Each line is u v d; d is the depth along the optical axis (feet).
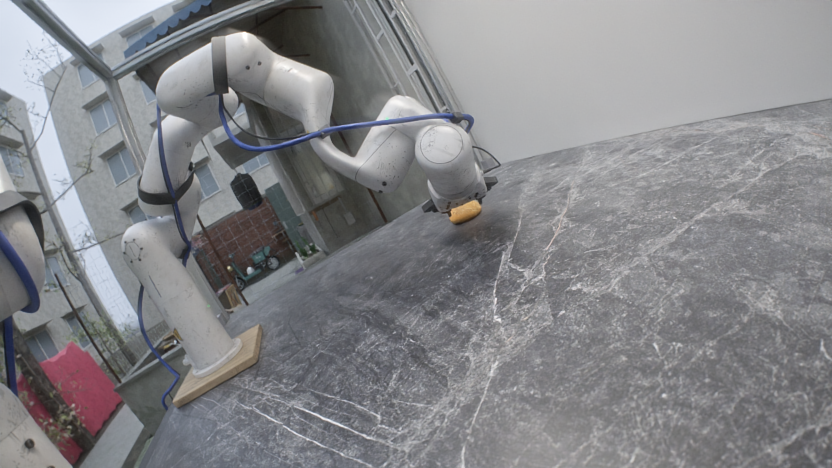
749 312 0.491
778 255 0.540
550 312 0.955
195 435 1.132
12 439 0.260
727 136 1.298
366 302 1.825
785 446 0.239
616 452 0.443
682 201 1.062
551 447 0.532
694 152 1.379
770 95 1.199
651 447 0.409
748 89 1.316
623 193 1.443
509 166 3.633
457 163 1.326
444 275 1.662
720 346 0.483
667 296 0.713
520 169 3.189
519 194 2.369
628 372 0.591
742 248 0.655
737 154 1.083
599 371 0.644
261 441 0.950
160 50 2.765
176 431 1.224
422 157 1.358
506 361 0.855
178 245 1.863
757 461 0.257
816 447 0.197
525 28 2.645
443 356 1.024
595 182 1.788
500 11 2.752
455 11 3.233
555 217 1.630
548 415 0.612
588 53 2.266
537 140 3.343
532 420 0.622
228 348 1.826
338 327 1.665
